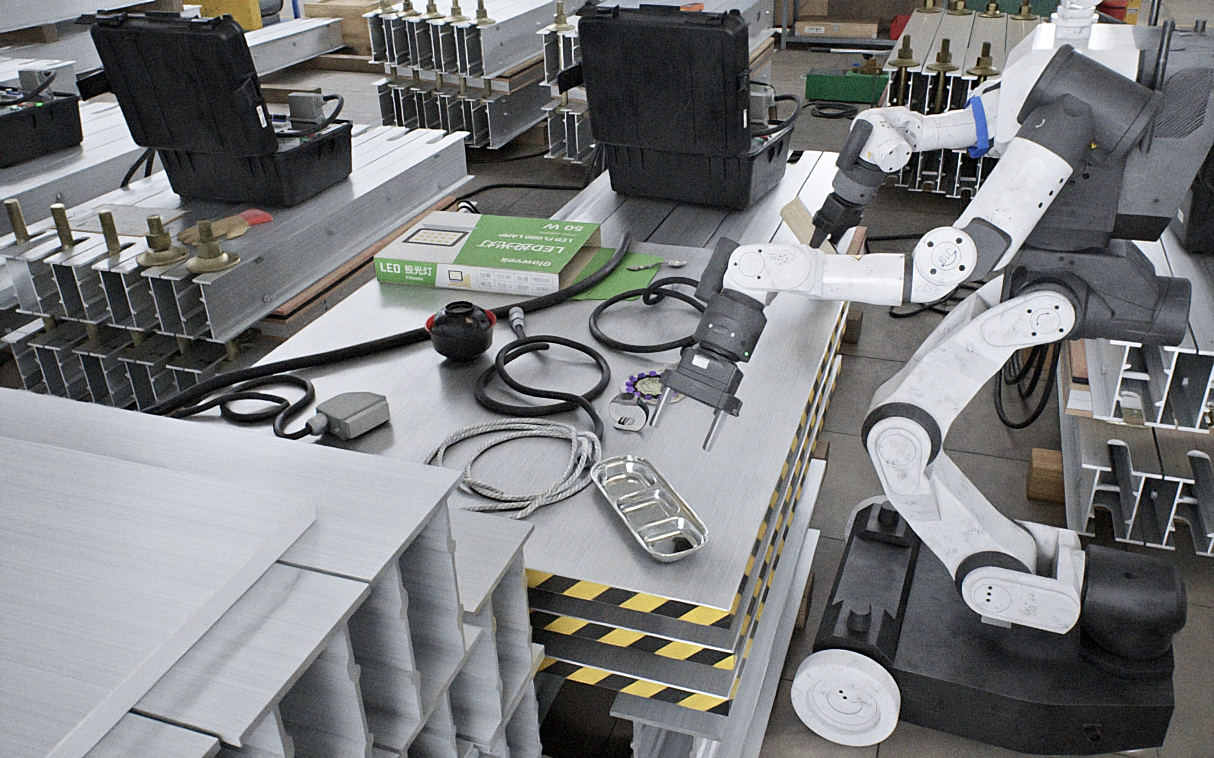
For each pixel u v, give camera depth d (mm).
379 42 5502
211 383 1793
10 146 3574
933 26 5267
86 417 1039
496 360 1811
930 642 1955
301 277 3055
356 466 948
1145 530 2345
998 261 1342
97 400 3015
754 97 3120
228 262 2728
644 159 3064
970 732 1901
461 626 978
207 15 8573
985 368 1737
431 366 1864
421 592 971
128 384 3007
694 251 2336
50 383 3048
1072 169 1347
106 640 713
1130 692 1833
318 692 819
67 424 1028
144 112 2999
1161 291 1609
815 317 2012
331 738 837
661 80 2804
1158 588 1825
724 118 2781
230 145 2970
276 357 1911
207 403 1722
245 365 2824
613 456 1585
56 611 741
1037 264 1630
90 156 3708
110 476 897
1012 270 1689
